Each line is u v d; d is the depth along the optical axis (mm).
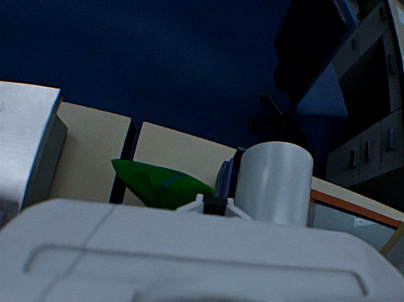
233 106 1298
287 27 730
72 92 992
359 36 1132
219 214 136
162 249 72
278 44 828
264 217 205
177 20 1187
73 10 964
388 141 871
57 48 951
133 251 68
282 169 207
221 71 1279
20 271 51
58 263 60
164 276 65
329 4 502
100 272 61
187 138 350
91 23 1009
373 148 981
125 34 1080
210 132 1244
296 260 82
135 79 1104
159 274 65
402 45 823
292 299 63
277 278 74
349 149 1159
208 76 1249
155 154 332
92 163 301
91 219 78
